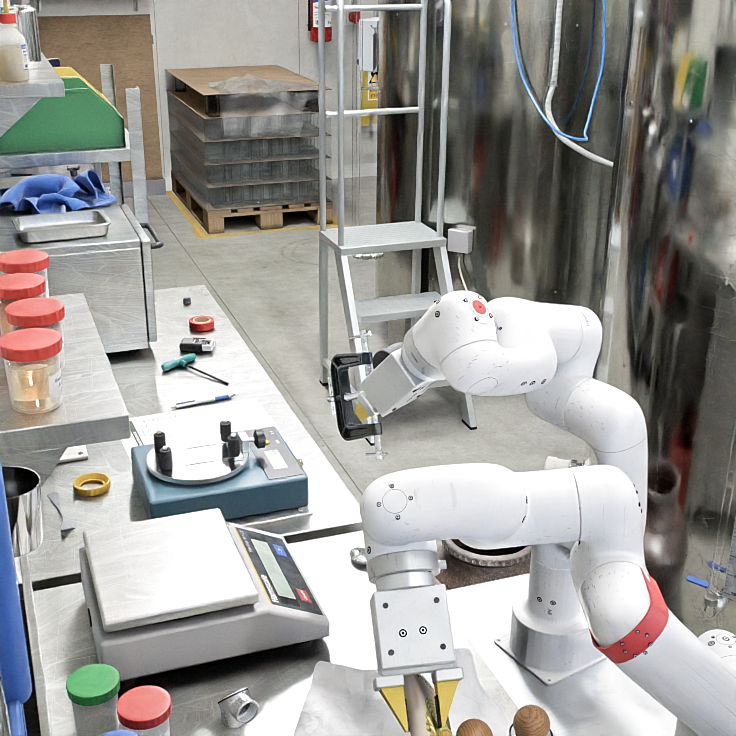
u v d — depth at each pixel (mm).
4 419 1066
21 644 678
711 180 2219
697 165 2242
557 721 1520
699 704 1102
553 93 3985
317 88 6519
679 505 2488
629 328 2547
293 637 1414
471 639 1691
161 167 7452
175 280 5741
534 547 1582
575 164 4094
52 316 1146
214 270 5908
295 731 1283
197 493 1735
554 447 3969
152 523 1528
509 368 1275
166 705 1225
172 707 1328
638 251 2472
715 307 2282
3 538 645
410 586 1114
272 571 1495
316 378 4542
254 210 6634
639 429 1388
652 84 2344
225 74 7049
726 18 2108
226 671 1392
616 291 2607
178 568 1423
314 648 1437
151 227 2554
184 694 1350
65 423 1061
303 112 6534
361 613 1510
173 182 7511
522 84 3985
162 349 2473
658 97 2325
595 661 1636
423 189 4331
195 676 1382
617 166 2591
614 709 1544
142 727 1205
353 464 3833
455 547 2577
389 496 1093
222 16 7302
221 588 1382
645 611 1078
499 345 1282
